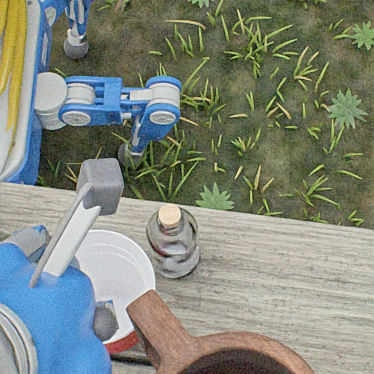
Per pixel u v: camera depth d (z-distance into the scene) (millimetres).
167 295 673
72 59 1613
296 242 686
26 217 702
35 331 374
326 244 685
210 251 685
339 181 1501
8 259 409
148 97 1293
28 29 1309
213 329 661
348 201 1486
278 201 1490
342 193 1492
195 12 1645
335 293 669
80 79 1300
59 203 705
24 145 1237
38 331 375
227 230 692
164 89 1291
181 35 1626
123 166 1524
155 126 1332
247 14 1639
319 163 1515
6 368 321
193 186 1505
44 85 1293
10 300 378
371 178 1501
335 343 653
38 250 464
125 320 665
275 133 1540
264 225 692
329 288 671
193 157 1527
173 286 675
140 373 650
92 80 1301
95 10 1655
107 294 672
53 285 393
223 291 672
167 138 1543
